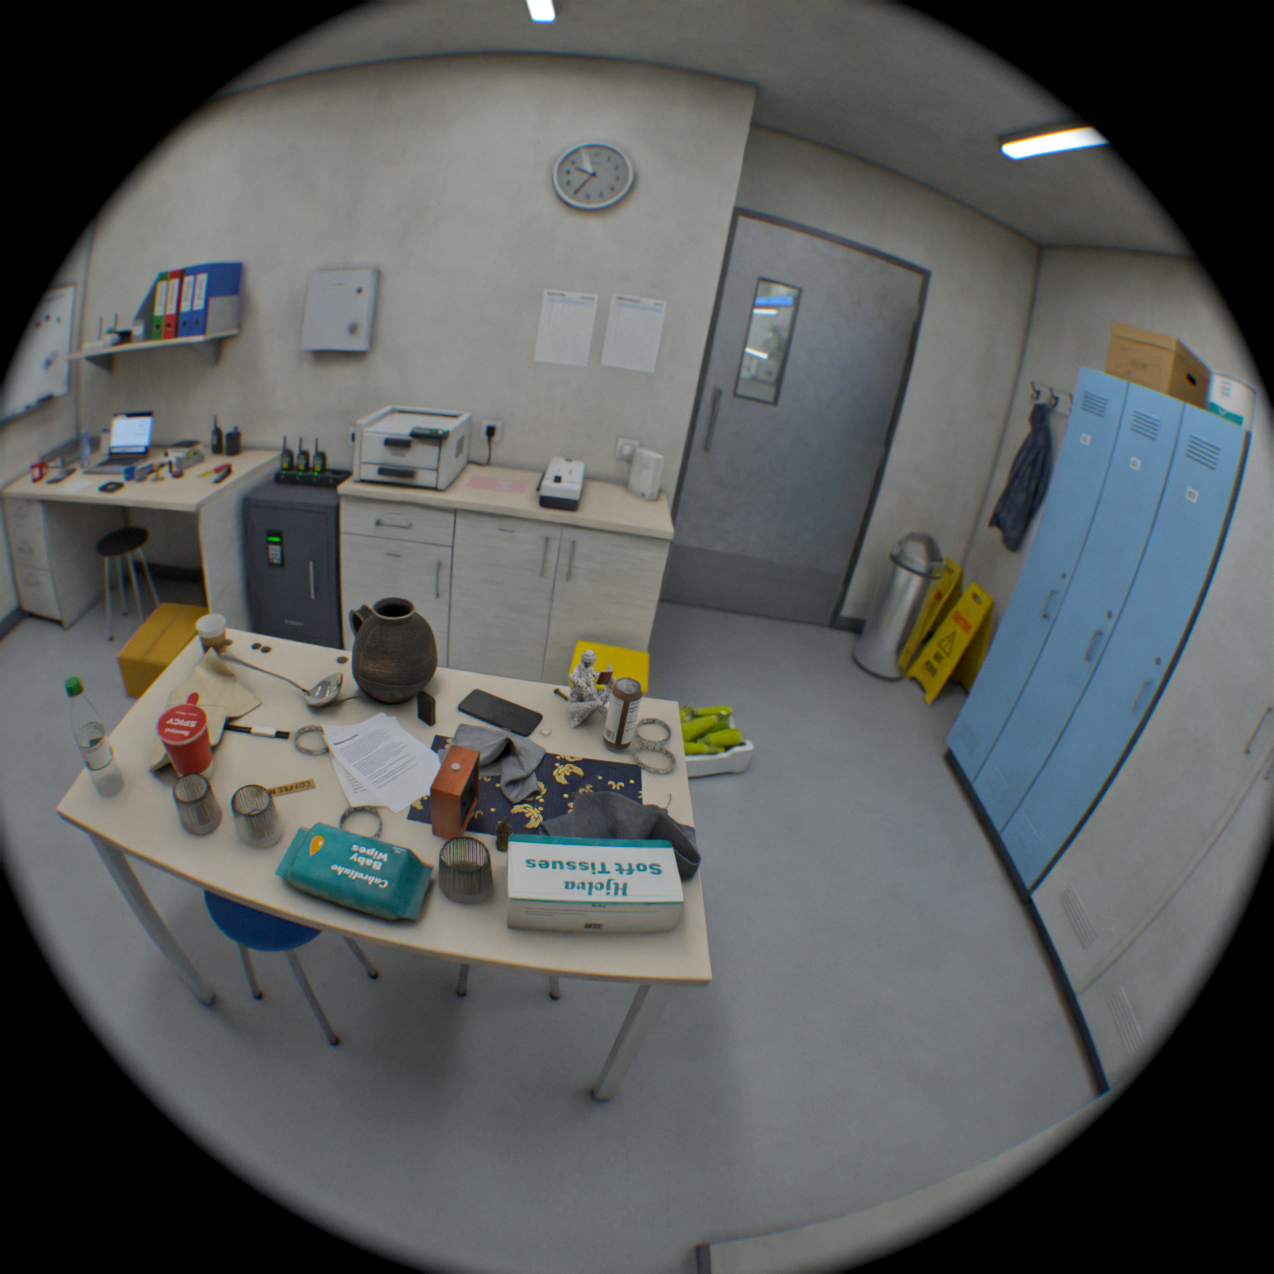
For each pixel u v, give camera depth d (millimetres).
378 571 2173
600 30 1333
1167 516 1291
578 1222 779
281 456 2162
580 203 1910
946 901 1763
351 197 1842
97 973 872
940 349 2701
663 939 779
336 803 867
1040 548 1979
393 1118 922
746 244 2486
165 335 1770
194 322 1768
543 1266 654
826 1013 1368
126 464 1970
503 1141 943
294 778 885
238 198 1742
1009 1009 1339
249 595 2283
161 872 1259
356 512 2060
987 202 2097
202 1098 752
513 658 2361
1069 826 1584
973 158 1647
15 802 1138
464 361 2239
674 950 765
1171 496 1268
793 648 3177
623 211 1965
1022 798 1880
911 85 1236
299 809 833
